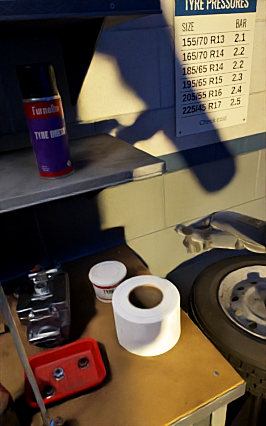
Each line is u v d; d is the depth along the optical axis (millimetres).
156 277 757
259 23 990
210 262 1353
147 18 840
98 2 465
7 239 920
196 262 1319
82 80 695
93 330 760
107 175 586
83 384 632
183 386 615
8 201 526
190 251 550
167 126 997
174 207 1143
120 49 842
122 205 1043
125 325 659
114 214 1044
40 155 566
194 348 690
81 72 686
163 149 1024
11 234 919
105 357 689
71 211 972
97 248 1070
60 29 643
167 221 1155
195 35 909
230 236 469
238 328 912
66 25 576
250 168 1229
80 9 459
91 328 766
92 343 694
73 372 658
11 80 763
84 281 929
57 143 559
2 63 741
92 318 795
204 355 672
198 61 945
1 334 773
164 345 676
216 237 480
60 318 679
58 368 657
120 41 834
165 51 897
